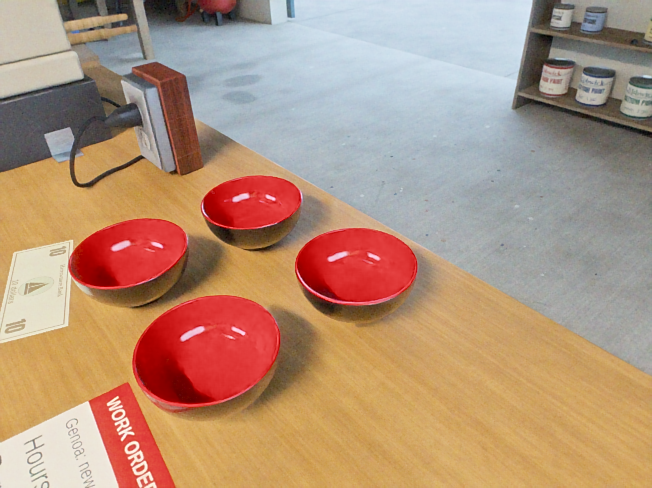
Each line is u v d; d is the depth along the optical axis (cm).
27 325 49.4
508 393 41.0
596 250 203.3
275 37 491.7
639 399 40.1
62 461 37.6
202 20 563.1
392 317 48.5
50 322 49.6
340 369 43.7
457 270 53.8
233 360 43.3
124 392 42.4
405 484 35.3
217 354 43.8
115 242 54.2
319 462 36.8
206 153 79.1
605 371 42.4
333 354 45.0
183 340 43.8
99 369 44.7
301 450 37.6
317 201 66.3
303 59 429.4
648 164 259.1
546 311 176.6
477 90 354.2
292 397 41.5
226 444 38.3
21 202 68.9
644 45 257.6
